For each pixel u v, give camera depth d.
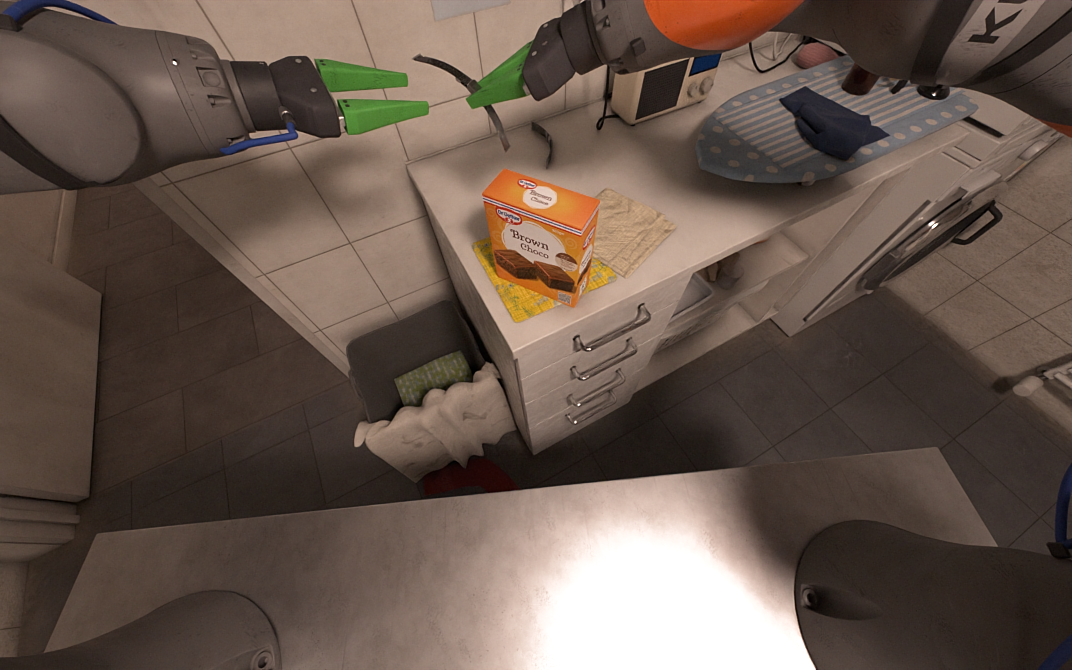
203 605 0.461
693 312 1.115
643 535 0.528
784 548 0.518
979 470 1.356
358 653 0.468
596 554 0.517
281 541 0.530
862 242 1.208
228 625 0.447
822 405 1.485
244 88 0.364
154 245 1.965
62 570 1.238
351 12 0.614
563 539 0.527
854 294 1.573
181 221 0.726
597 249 0.705
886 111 0.817
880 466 0.570
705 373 1.560
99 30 0.304
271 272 0.890
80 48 0.288
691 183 0.802
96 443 1.447
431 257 1.096
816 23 0.384
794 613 0.482
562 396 0.963
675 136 0.886
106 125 0.292
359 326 1.167
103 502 1.341
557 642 0.470
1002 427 1.432
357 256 0.972
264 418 1.488
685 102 0.918
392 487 1.353
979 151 0.897
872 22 0.320
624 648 0.467
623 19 0.360
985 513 1.286
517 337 0.618
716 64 0.873
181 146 0.351
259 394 1.540
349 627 0.481
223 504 1.332
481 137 0.885
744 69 1.034
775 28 0.413
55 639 0.478
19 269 1.476
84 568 0.517
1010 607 0.316
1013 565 0.337
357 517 0.544
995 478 1.342
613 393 1.138
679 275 0.694
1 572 1.177
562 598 0.493
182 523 1.304
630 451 1.406
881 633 0.390
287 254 0.876
